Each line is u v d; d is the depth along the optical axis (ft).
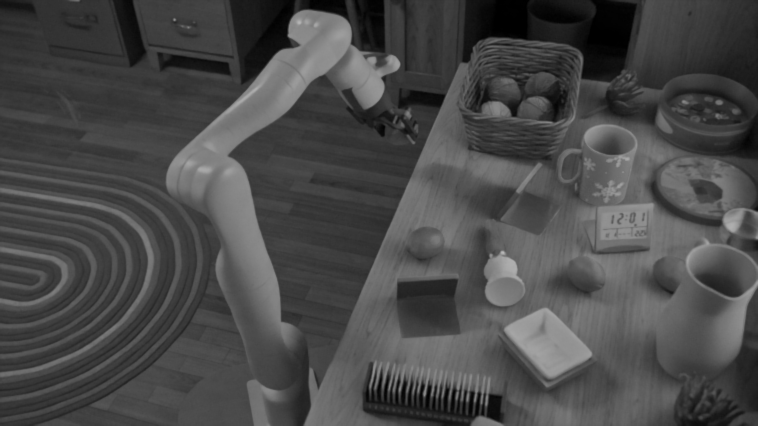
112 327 7.797
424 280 4.398
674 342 4.036
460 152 5.614
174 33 10.513
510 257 4.873
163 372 7.414
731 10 5.777
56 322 7.866
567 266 4.805
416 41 9.545
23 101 10.649
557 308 4.574
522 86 6.167
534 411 4.092
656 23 6.003
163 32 10.557
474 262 4.853
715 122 5.575
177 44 10.618
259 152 9.711
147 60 11.281
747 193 5.132
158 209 9.006
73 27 10.942
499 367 4.294
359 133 9.920
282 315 7.860
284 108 4.283
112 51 11.014
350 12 10.033
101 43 10.979
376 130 5.286
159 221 8.860
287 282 8.172
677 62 6.152
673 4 5.873
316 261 8.371
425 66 9.732
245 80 10.842
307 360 5.211
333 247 8.511
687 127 5.437
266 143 9.834
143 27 10.602
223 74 10.964
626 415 4.058
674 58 6.139
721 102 5.758
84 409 7.151
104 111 10.427
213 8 10.073
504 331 4.315
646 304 4.575
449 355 4.361
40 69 11.200
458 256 4.893
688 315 3.921
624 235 4.833
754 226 4.672
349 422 4.080
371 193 9.111
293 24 4.436
